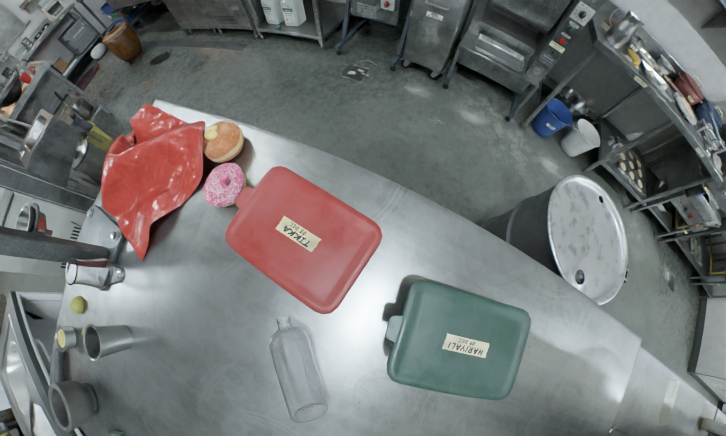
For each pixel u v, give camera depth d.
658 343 1.212
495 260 0.374
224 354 0.349
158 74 1.493
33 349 0.390
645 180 1.171
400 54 1.374
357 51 1.486
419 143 1.373
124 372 0.335
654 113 0.891
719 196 0.609
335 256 0.287
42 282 1.209
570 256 0.565
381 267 0.370
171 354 0.345
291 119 1.390
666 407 0.360
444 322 0.278
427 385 0.266
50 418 0.335
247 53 1.494
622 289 1.273
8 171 0.361
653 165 1.216
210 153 0.343
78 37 1.204
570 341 0.356
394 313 0.362
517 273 0.372
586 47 0.899
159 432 0.321
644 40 0.564
